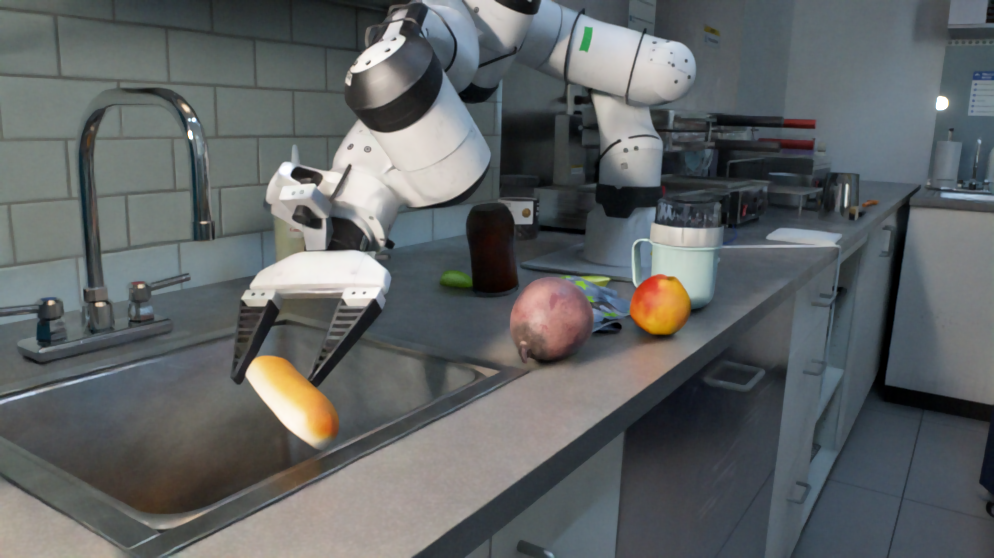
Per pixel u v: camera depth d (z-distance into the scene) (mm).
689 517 1025
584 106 2089
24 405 676
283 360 655
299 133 1243
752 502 1374
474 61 940
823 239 1687
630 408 718
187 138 671
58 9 896
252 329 697
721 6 2954
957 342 2996
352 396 882
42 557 431
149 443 791
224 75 1106
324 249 722
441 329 929
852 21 3828
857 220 2128
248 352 682
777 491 1581
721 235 1032
